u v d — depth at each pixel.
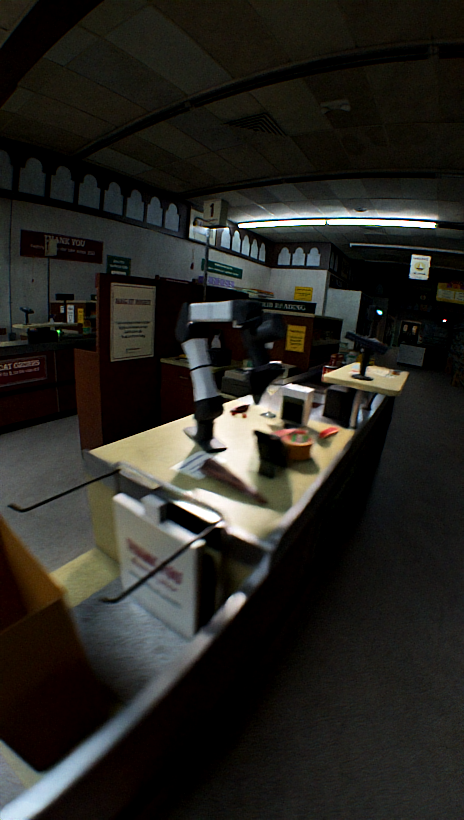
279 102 2.645
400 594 1.420
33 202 3.798
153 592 0.729
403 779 0.616
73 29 1.542
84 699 0.436
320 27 1.542
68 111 2.755
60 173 3.972
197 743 0.523
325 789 0.621
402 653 1.093
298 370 2.477
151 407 2.653
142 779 0.368
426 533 1.908
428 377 8.913
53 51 1.754
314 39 1.682
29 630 0.329
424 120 2.438
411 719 0.813
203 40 1.799
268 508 0.714
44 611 0.347
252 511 0.698
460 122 2.272
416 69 1.754
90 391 2.248
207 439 1.038
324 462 0.964
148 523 0.660
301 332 2.392
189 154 4.070
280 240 9.411
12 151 3.266
